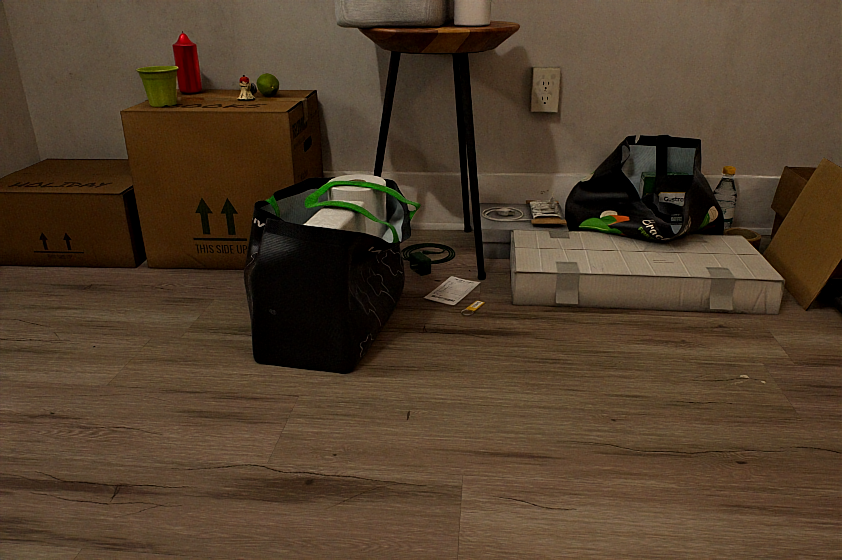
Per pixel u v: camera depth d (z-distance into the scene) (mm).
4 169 1852
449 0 1566
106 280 1668
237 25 1823
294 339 1285
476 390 1218
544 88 1813
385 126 1666
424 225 1992
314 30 1817
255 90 1804
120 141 1972
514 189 1938
